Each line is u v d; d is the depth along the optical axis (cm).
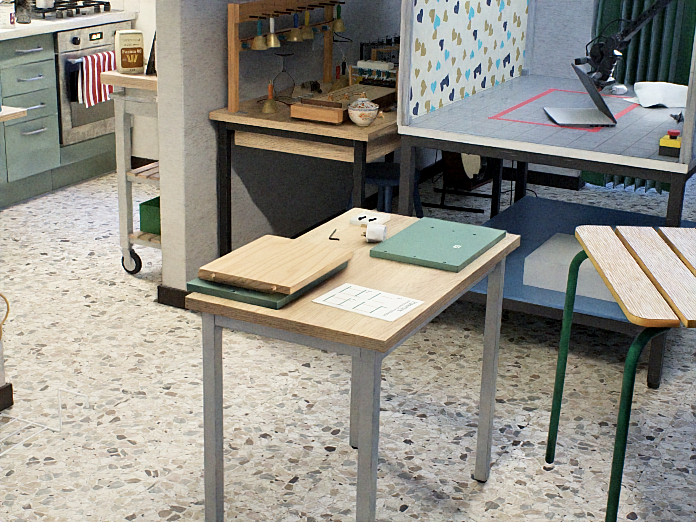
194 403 378.3
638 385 400.9
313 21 509.6
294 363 410.6
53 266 500.7
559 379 335.3
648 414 379.6
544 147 392.1
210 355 266.3
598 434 365.2
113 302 462.2
